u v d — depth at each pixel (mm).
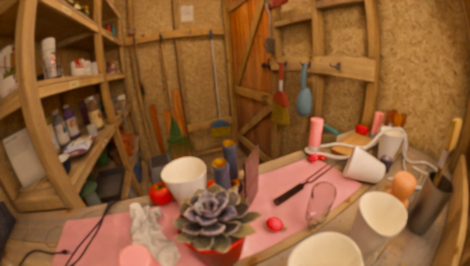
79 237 224
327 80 811
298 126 1132
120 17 1247
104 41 1077
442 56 219
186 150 2135
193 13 1630
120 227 273
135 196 1313
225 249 159
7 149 239
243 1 1317
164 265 205
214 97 2095
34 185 335
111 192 866
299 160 472
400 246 155
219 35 1839
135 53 1478
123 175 998
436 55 244
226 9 1644
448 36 158
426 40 263
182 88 1847
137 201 352
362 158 324
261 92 1476
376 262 154
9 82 205
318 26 693
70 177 411
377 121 482
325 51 763
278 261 212
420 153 377
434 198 131
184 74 1859
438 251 84
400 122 360
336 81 757
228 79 1980
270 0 887
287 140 1286
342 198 309
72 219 265
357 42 571
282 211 308
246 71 1676
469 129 144
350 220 253
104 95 891
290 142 1255
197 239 174
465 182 103
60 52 677
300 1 778
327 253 157
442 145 288
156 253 228
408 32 324
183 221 200
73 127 754
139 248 136
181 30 1592
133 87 1681
